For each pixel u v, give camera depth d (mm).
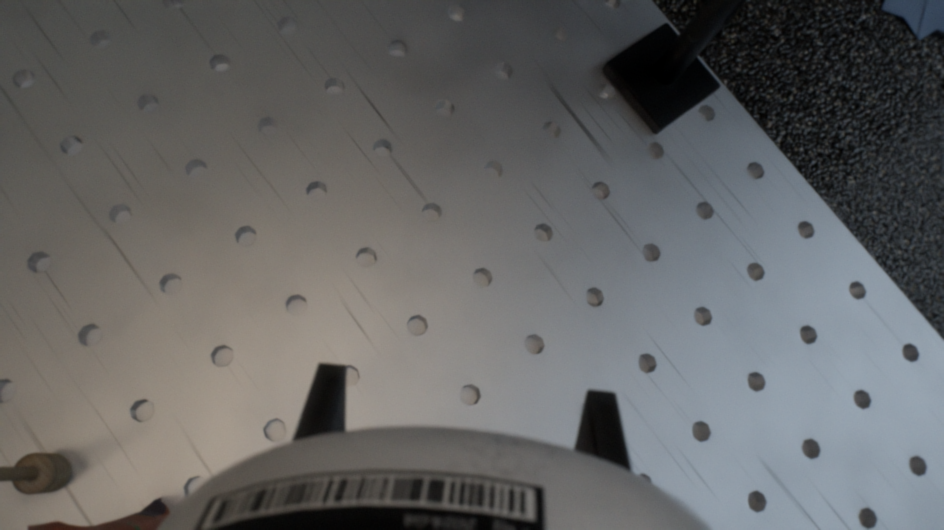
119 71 466
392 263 461
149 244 441
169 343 428
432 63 502
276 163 466
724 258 498
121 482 406
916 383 495
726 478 459
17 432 404
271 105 476
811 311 497
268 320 440
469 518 69
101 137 453
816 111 1396
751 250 502
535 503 72
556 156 498
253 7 492
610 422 107
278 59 485
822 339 493
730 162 518
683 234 497
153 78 468
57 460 391
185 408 421
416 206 473
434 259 466
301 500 72
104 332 424
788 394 479
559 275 476
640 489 81
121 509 402
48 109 453
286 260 451
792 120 1382
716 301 488
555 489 75
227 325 436
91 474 404
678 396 467
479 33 513
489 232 476
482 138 493
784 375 482
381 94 490
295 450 81
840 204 1351
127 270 435
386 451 78
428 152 484
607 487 78
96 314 426
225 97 472
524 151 495
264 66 482
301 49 489
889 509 470
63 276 429
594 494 76
